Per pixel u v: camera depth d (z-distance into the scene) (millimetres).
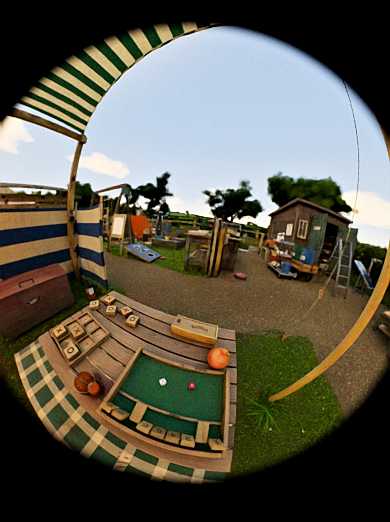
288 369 434
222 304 1318
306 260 1969
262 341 754
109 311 433
